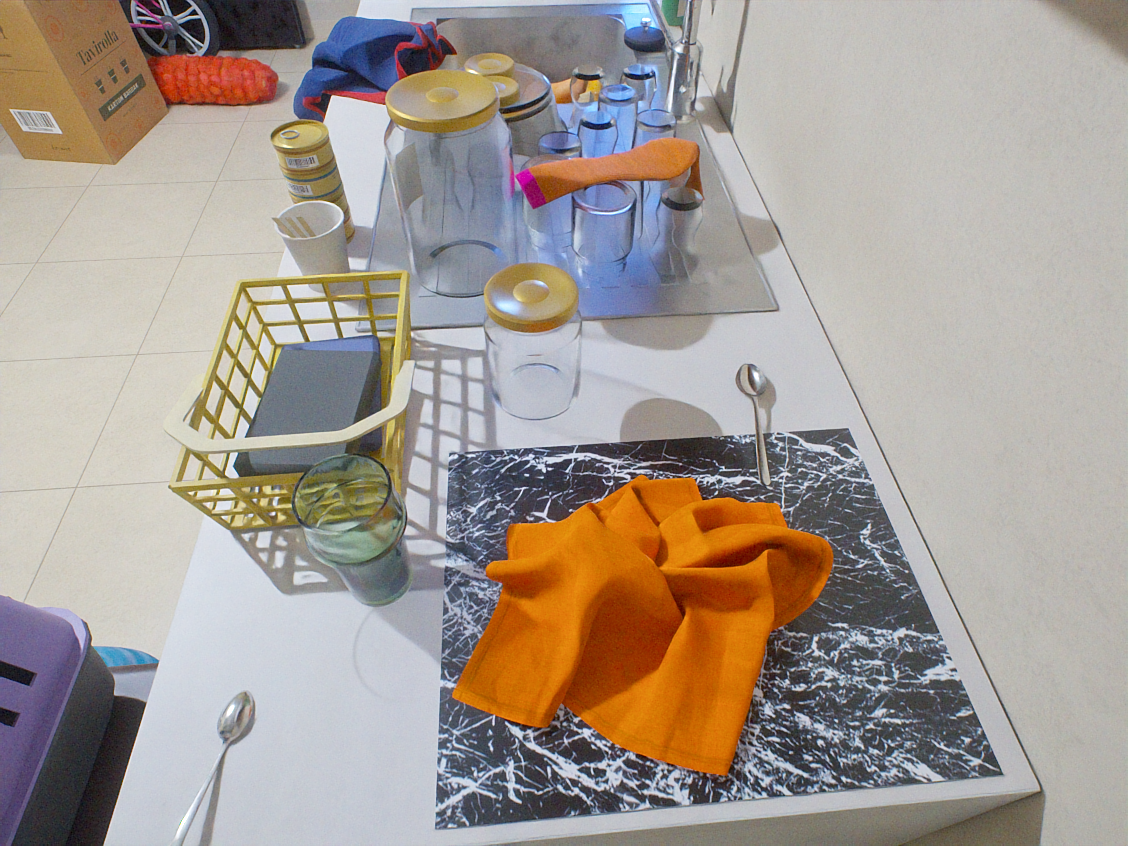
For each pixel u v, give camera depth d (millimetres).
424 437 656
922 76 556
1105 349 397
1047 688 459
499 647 522
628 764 471
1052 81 423
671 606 516
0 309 2114
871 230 651
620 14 1337
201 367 1962
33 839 647
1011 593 488
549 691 485
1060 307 428
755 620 520
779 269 828
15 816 606
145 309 2120
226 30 3258
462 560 570
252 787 461
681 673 493
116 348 2009
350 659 517
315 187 778
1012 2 453
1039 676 466
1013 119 458
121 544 1591
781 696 501
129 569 1551
